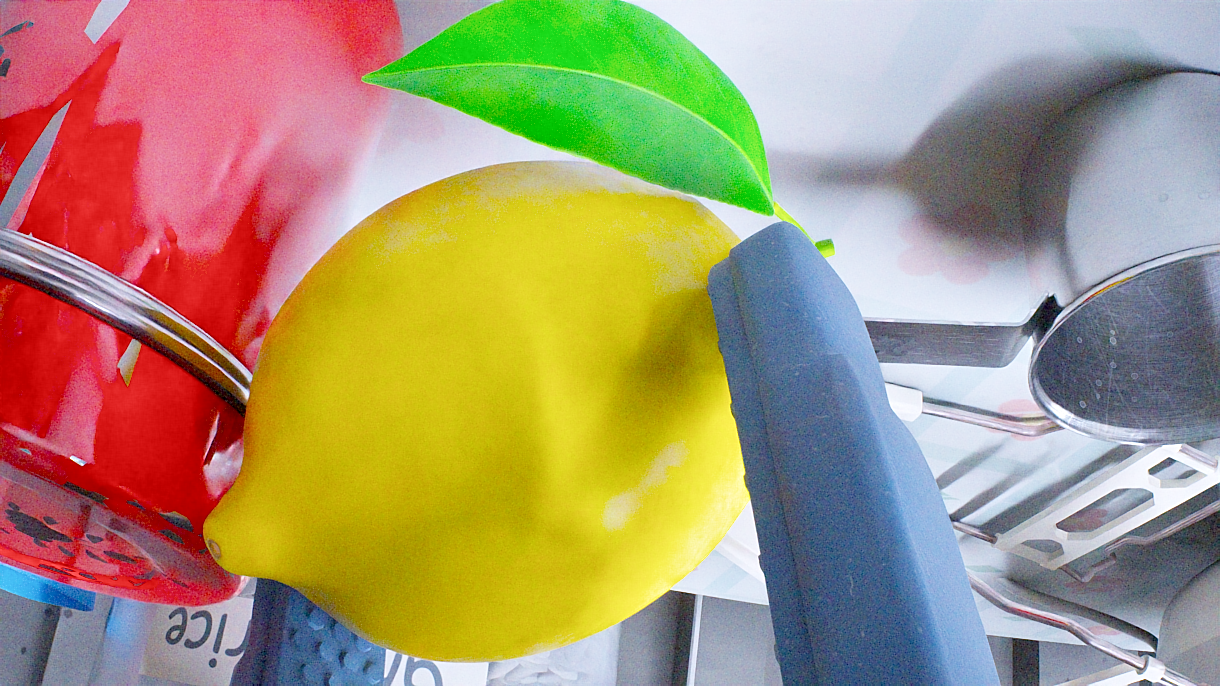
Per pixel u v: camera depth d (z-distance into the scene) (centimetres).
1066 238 17.2
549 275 9.6
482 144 22.2
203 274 12.4
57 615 49.3
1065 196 17.6
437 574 9.3
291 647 11.4
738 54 18.7
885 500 6.8
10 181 10.7
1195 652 33.5
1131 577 43.9
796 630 6.8
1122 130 16.7
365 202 24.8
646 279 10.0
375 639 10.3
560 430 9.2
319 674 11.6
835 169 21.4
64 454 10.1
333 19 15.3
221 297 12.7
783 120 20.2
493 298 9.4
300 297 10.3
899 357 18.8
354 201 17.1
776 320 8.6
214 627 24.6
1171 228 15.0
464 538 9.1
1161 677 24.9
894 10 17.0
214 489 12.3
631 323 9.7
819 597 6.7
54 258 10.6
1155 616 49.8
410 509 9.1
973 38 17.2
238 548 9.7
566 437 9.2
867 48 18.0
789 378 8.1
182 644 24.5
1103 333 21.6
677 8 17.9
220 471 12.4
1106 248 16.0
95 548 13.6
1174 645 35.8
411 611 9.6
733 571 48.7
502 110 10.4
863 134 20.2
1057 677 58.0
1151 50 16.4
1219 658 31.7
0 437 9.7
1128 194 16.0
